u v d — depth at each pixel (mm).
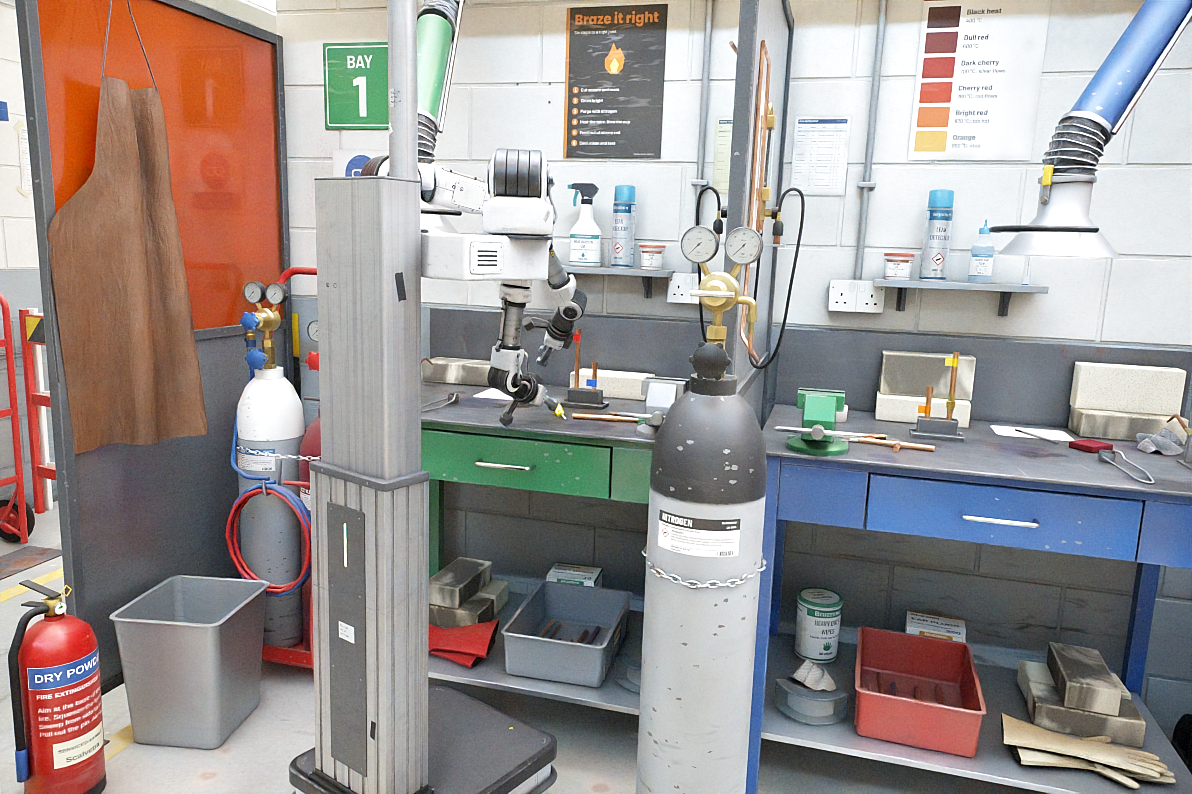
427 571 1630
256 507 2534
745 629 1481
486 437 2087
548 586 2567
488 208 1554
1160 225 2191
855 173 2365
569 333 2189
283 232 2827
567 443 2040
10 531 3657
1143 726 2024
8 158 3852
